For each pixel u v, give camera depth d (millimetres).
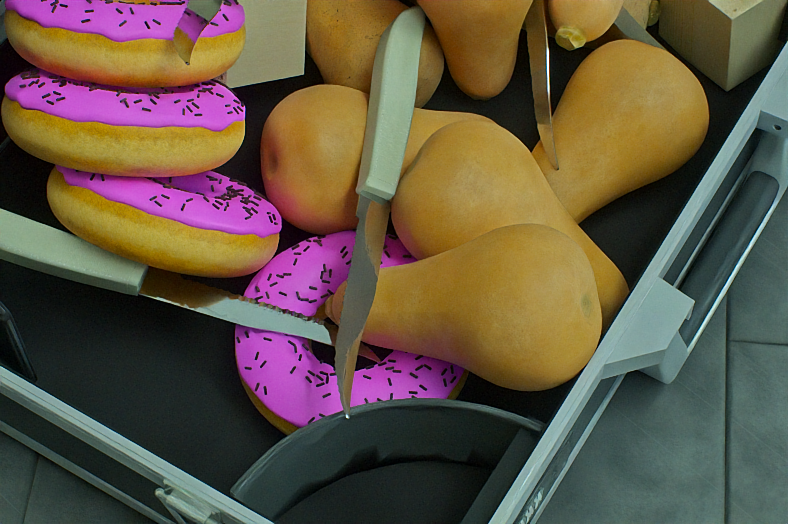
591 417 733
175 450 746
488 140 724
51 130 700
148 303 785
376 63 773
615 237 799
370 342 726
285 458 693
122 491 721
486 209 714
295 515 729
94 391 762
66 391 762
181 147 706
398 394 724
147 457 670
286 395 725
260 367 731
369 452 727
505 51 799
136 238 711
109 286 737
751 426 755
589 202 780
